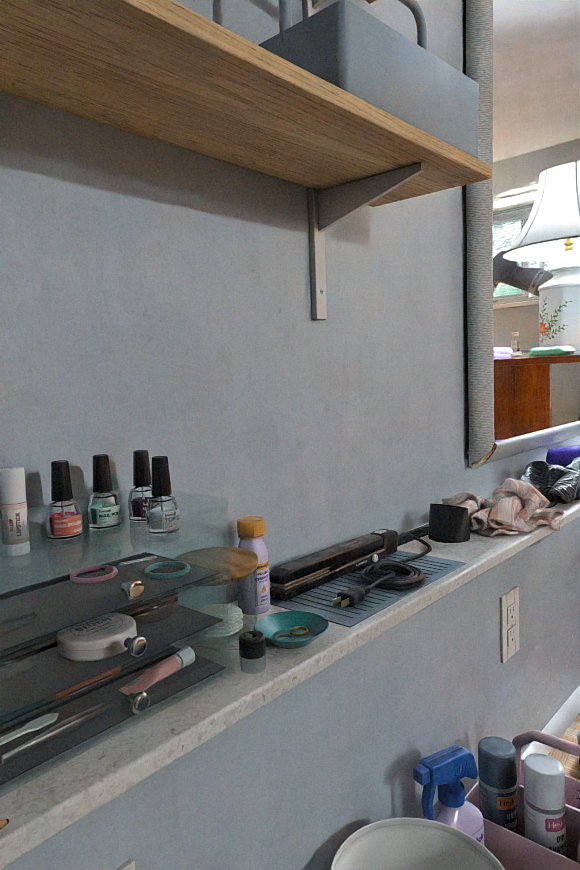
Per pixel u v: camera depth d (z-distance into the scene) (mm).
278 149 750
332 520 1000
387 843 736
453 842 721
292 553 930
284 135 707
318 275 934
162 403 744
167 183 740
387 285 1096
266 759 648
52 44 505
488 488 1433
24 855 460
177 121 659
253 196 845
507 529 1134
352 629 736
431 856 734
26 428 623
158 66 543
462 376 1320
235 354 830
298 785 688
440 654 923
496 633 1070
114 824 515
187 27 491
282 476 907
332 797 735
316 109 641
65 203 646
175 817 562
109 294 687
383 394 1098
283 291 896
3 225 601
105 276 682
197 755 578
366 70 692
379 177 856
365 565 958
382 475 1104
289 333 909
